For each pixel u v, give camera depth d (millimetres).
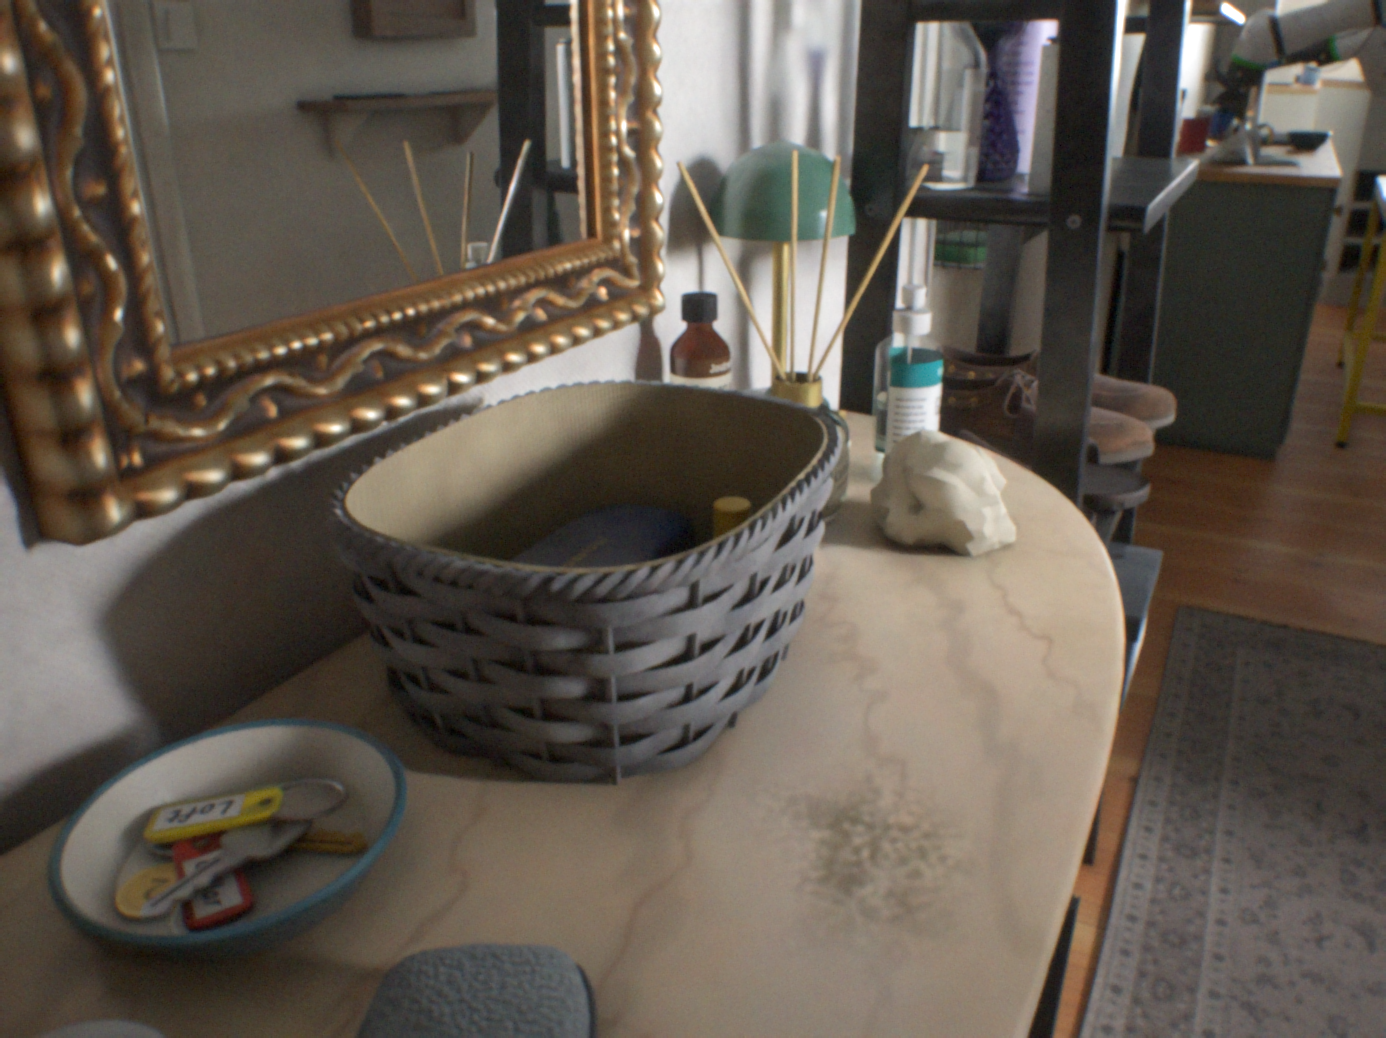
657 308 661
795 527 420
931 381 641
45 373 337
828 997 306
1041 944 325
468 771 407
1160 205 771
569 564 466
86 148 339
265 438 416
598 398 544
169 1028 297
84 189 341
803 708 444
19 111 307
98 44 330
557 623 364
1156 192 779
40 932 331
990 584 546
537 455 534
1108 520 886
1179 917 1304
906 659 479
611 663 358
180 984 312
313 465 479
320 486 485
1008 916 334
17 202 312
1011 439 1029
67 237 338
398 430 524
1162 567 2215
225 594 448
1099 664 473
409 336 491
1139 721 1703
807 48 862
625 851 365
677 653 375
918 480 566
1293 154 3046
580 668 360
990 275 1181
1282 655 1872
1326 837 1433
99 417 349
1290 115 5028
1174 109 1034
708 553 356
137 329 366
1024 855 360
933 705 445
